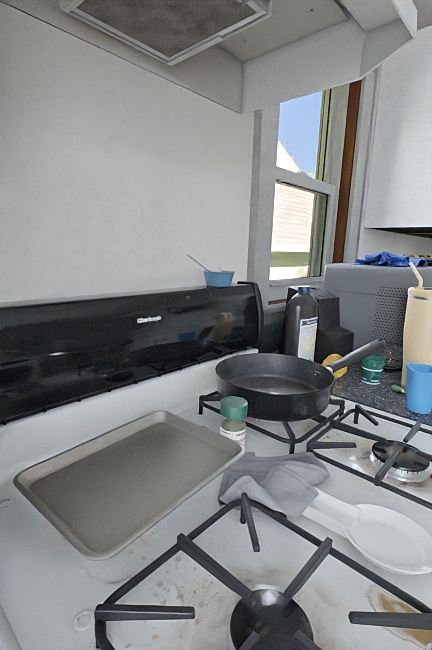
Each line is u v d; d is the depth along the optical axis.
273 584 0.381
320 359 1.043
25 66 0.562
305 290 0.956
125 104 0.696
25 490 0.432
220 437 0.569
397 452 0.567
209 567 0.359
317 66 0.781
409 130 1.492
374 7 0.607
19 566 0.397
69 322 0.585
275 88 0.857
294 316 0.944
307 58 0.794
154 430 0.610
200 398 0.760
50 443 0.585
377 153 1.588
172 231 0.834
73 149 0.637
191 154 0.838
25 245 0.605
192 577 0.389
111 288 0.740
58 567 0.397
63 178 0.632
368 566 0.409
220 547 0.430
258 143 0.979
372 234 1.774
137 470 0.500
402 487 0.544
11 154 0.567
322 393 0.656
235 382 0.829
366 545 0.431
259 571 0.399
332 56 0.757
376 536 0.445
